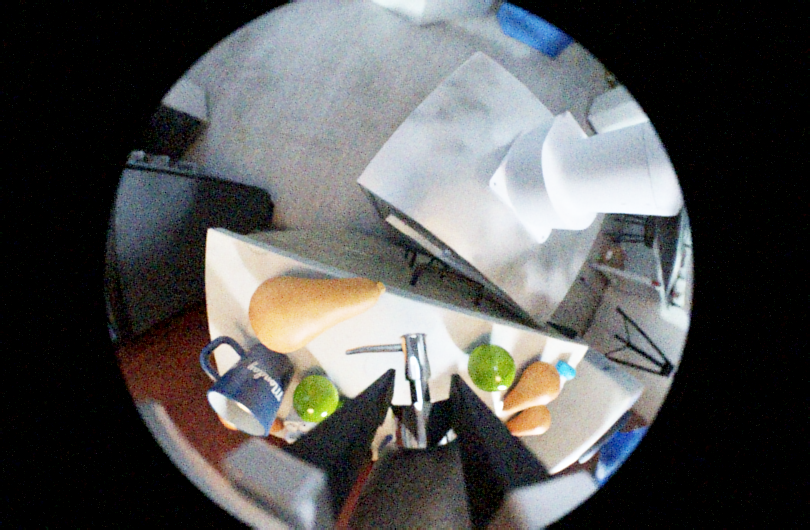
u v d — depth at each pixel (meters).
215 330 0.179
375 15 0.498
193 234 0.371
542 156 0.128
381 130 0.810
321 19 0.465
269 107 0.689
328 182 0.868
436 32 0.580
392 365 0.204
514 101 0.169
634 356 0.707
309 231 0.425
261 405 0.118
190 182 0.291
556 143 0.123
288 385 0.174
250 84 0.599
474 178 0.201
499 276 0.238
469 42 0.607
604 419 0.167
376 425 0.064
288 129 0.755
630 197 0.066
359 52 0.627
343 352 0.195
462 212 0.212
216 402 0.110
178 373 0.231
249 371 0.136
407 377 0.089
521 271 0.238
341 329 0.187
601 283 1.191
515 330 0.205
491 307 0.321
